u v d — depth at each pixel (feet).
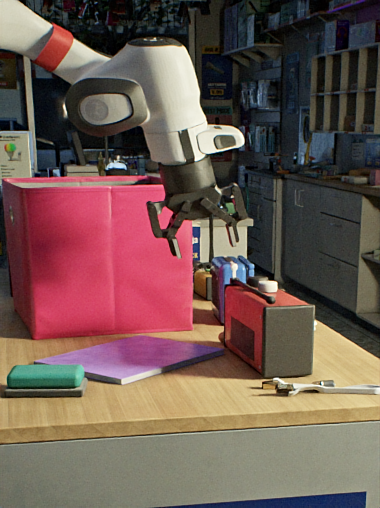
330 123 20.470
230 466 3.959
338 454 4.039
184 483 3.944
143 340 5.046
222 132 4.415
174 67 4.205
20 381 4.088
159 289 5.288
